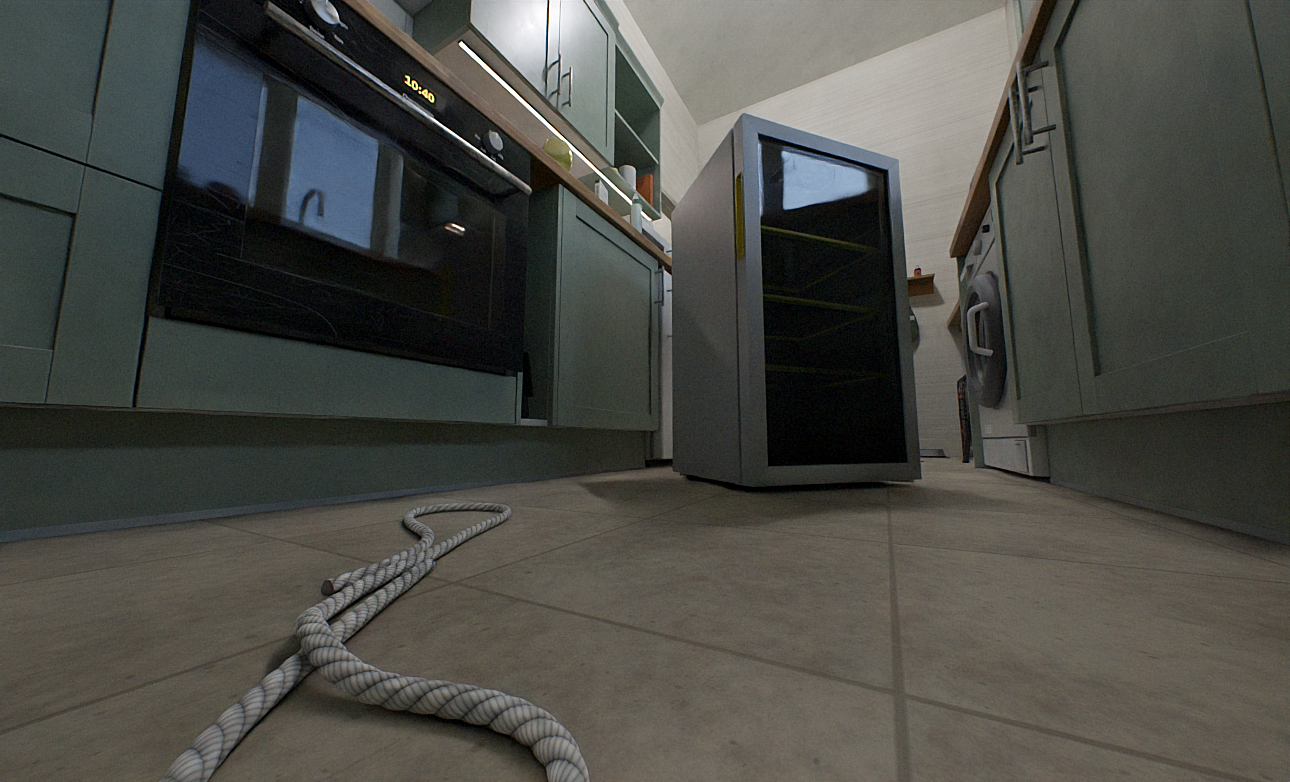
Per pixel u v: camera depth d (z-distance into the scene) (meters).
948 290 2.847
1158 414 0.635
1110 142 0.605
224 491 0.619
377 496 0.802
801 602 0.285
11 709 0.173
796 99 3.503
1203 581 0.326
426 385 0.836
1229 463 0.510
